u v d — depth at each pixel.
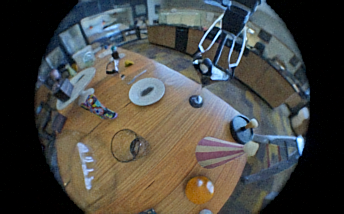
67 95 0.172
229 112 0.304
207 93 0.361
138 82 0.363
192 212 0.105
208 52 1.785
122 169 0.174
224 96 1.350
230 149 0.119
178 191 0.150
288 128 0.839
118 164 0.180
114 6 1.607
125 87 0.368
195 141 0.238
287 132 0.783
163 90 0.333
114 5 1.564
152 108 0.304
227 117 0.290
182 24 2.164
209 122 0.277
